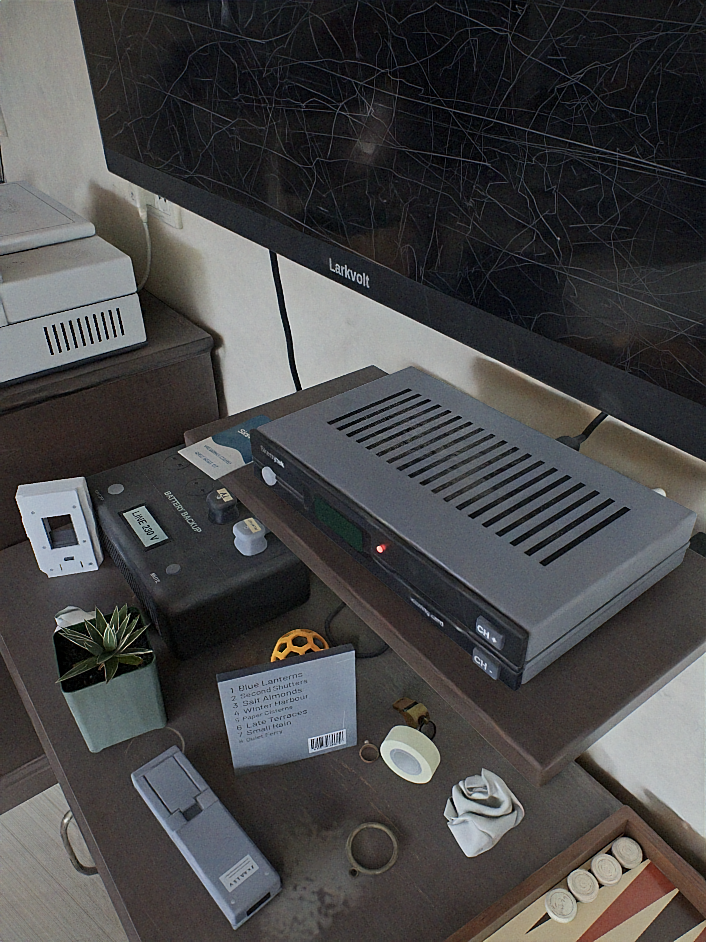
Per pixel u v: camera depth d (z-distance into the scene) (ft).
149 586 2.686
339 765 2.396
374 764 2.397
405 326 2.406
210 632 2.716
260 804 2.291
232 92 1.417
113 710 2.373
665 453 1.756
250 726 2.247
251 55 1.320
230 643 2.832
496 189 0.970
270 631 2.879
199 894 2.074
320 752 2.421
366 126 1.136
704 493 1.708
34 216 3.520
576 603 1.273
